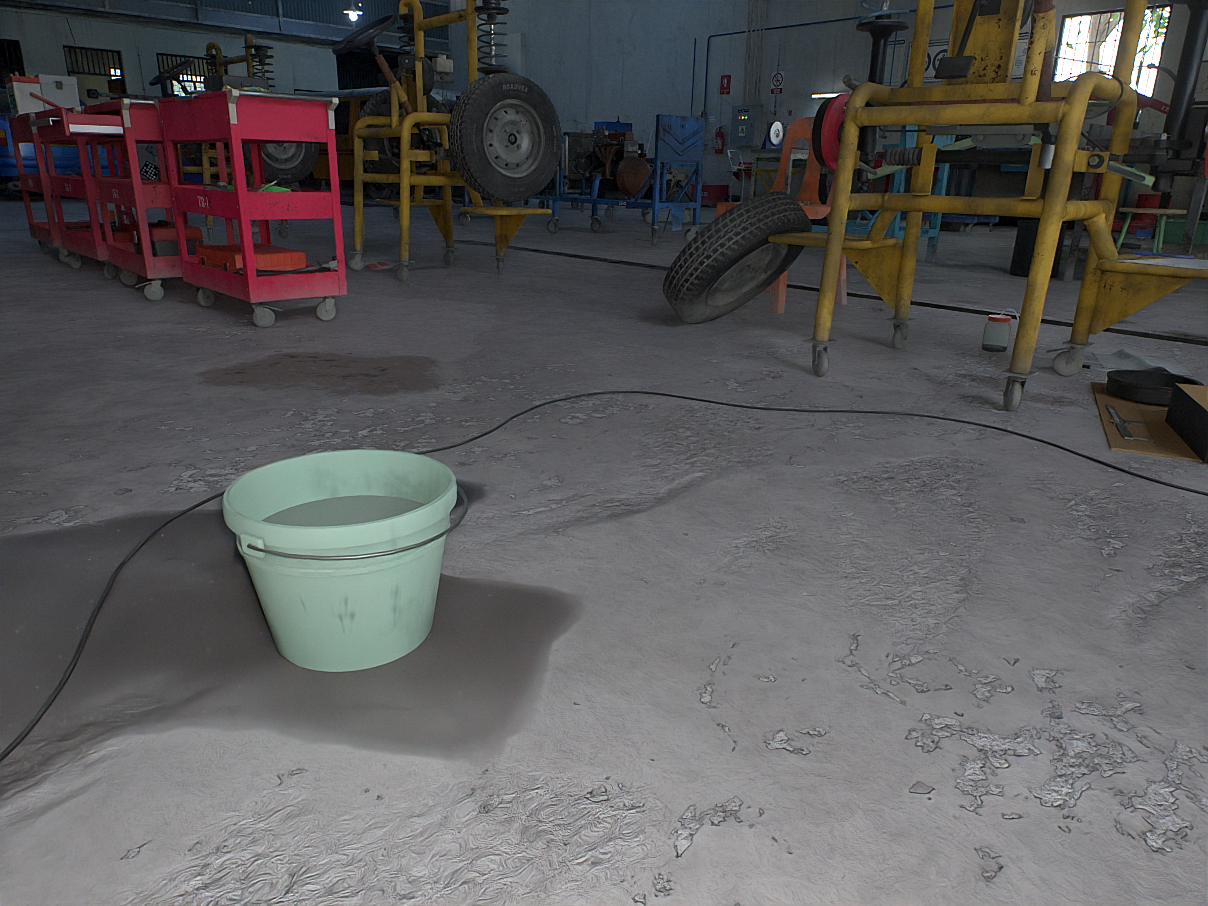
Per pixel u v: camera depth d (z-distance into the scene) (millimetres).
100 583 1167
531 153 4201
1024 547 1355
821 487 1594
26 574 1186
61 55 15194
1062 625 1120
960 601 1177
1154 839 758
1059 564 1298
